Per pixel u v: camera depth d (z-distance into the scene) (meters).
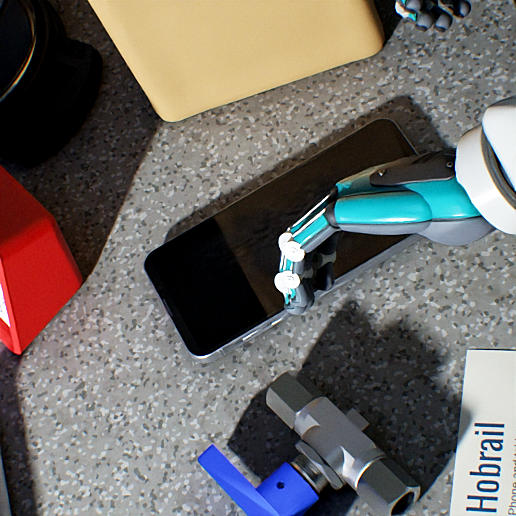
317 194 0.755
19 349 0.764
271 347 0.731
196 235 0.763
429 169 0.575
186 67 0.780
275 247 0.745
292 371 0.699
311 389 0.691
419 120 0.769
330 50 0.788
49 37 0.843
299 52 0.785
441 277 0.722
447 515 0.664
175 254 0.761
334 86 0.796
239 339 0.729
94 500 0.719
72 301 0.778
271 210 0.758
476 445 0.675
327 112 0.789
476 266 0.719
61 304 0.771
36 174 0.827
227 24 0.758
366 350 0.715
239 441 0.711
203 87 0.796
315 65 0.795
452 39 0.788
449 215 0.566
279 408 0.693
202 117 0.812
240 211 0.763
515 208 0.553
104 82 0.844
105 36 0.861
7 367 0.770
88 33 0.866
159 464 0.718
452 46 0.786
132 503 0.712
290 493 0.665
